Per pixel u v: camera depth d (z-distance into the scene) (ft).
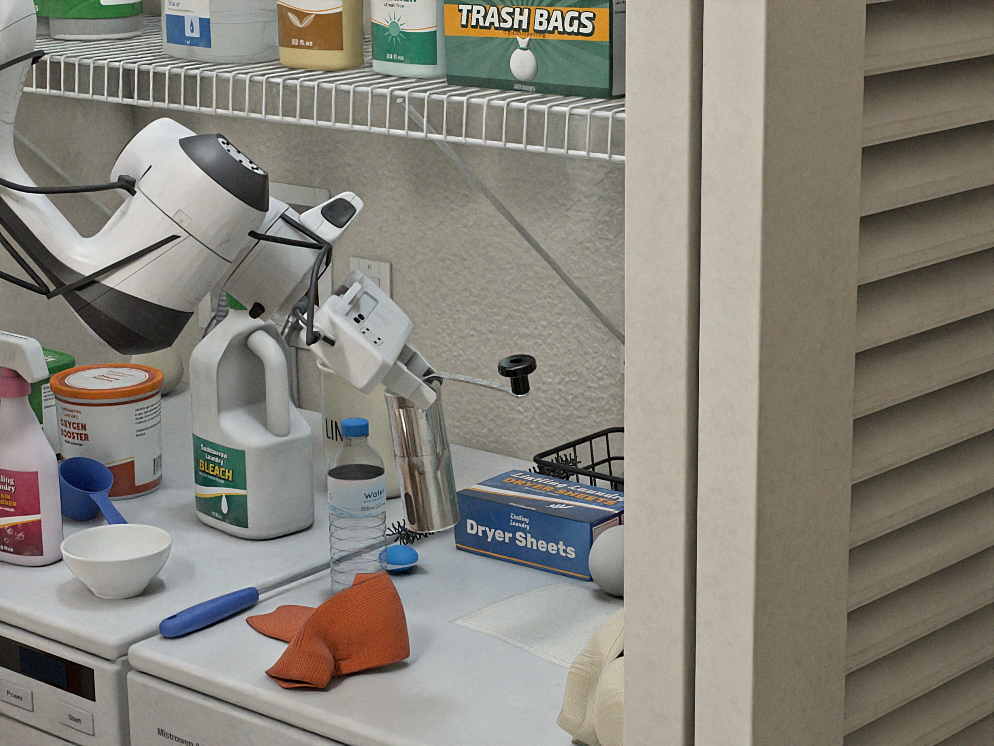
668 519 2.695
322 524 7.725
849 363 2.690
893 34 2.691
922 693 2.972
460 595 7.025
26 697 7.013
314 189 9.398
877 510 2.828
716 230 2.561
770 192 2.513
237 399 7.571
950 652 3.029
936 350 2.891
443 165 8.912
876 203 2.691
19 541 7.305
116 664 6.729
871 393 2.758
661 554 2.712
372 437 7.902
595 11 6.867
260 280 5.873
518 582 7.134
